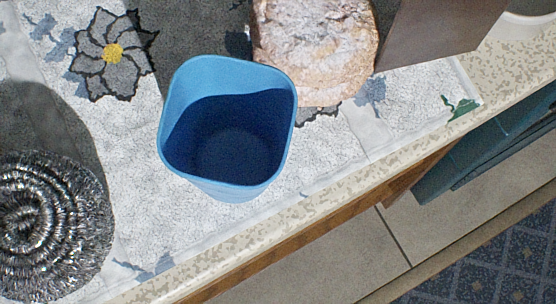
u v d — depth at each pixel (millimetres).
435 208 1356
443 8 394
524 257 1337
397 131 470
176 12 486
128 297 447
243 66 376
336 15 439
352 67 436
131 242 450
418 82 478
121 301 446
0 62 476
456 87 478
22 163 408
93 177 432
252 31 440
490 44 490
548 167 1378
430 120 472
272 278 1321
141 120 468
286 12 438
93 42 481
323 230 1224
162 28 483
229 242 456
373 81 477
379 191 1241
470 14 413
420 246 1339
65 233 411
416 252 1336
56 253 396
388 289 1317
